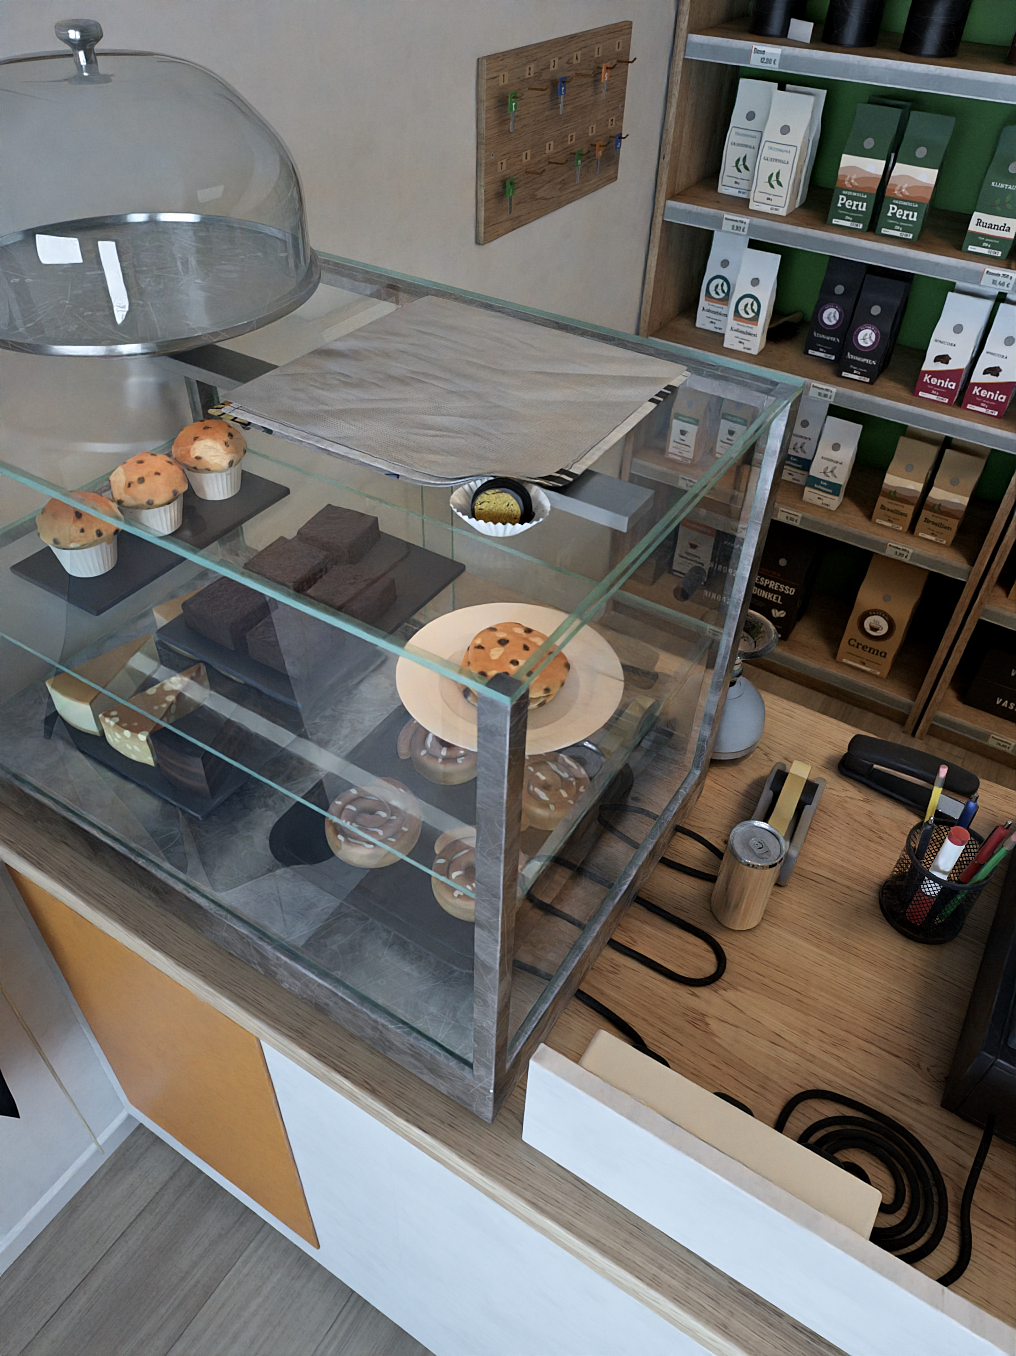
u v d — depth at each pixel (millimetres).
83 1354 1441
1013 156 1751
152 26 958
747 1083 842
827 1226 628
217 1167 1467
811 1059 860
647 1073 724
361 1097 830
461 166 1466
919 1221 762
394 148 1324
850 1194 664
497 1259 961
